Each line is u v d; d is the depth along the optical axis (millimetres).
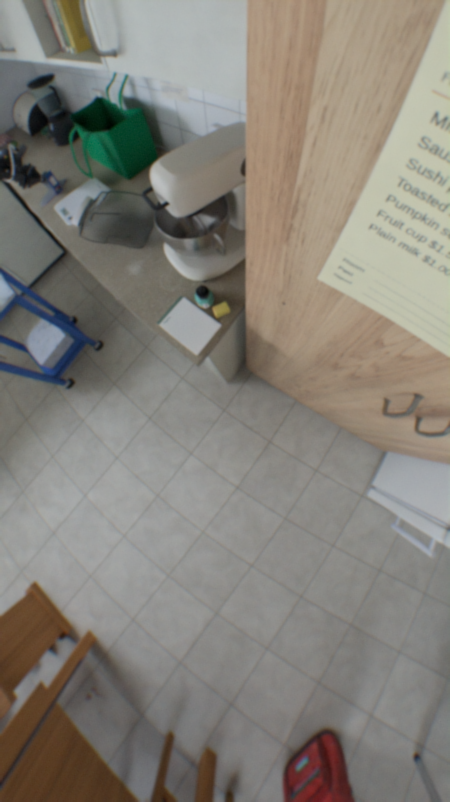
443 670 498
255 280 456
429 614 649
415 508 696
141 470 1108
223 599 752
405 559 820
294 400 1351
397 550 852
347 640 624
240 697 496
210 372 1437
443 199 160
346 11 114
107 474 1075
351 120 165
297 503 1035
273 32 147
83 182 1025
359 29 118
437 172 150
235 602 745
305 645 622
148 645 605
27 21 483
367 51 125
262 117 209
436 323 248
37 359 1120
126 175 994
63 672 422
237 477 1115
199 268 754
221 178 587
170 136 1048
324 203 239
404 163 162
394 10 100
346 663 565
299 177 234
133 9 317
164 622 672
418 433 436
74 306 1631
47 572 736
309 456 1175
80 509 948
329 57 141
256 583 800
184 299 729
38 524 865
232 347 925
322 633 650
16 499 917
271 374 1080
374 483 1029
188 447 1197
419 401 417
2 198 1185
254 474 1125
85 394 1315
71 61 514
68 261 1835
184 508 1011
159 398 1340
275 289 434
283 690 511
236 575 822
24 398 1251
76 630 604
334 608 715
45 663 500
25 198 981
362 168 188
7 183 1585
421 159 152
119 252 823
